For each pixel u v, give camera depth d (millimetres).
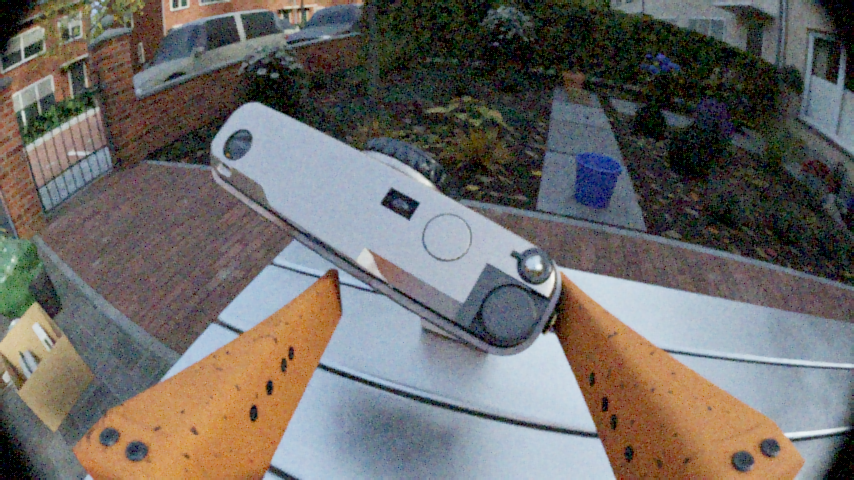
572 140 2766
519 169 2257
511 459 165
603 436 71
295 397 86
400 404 195
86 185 2236
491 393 200
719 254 1505
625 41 4733
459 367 217
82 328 1061
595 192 1799
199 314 1214
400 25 5187
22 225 1552
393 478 157
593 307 94
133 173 2488
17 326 737
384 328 243
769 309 232
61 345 744
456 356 224
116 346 1024
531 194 1981
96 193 2218
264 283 278
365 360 221
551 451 166
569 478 151
